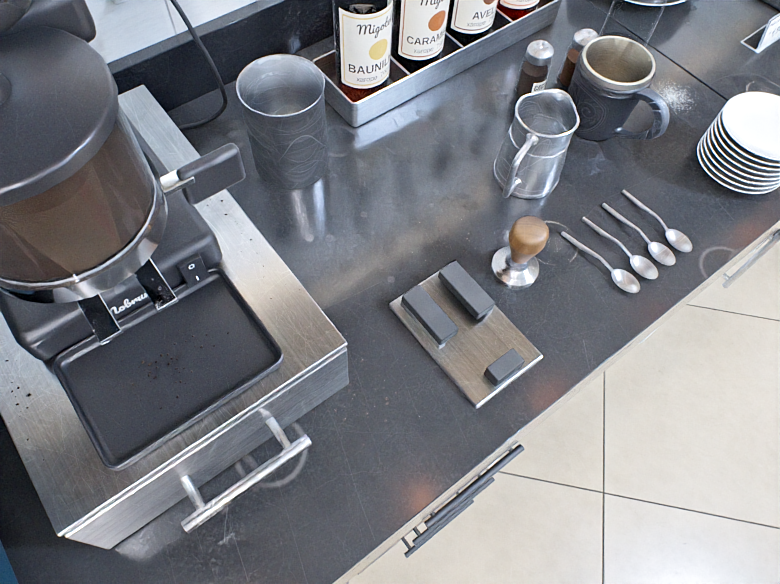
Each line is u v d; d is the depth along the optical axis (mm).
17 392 518
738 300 1771
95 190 349
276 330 553
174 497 556
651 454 1539
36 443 497
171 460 494
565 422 1574
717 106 862
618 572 1401
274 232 733
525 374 651
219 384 523
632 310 694
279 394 532
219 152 431
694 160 810
